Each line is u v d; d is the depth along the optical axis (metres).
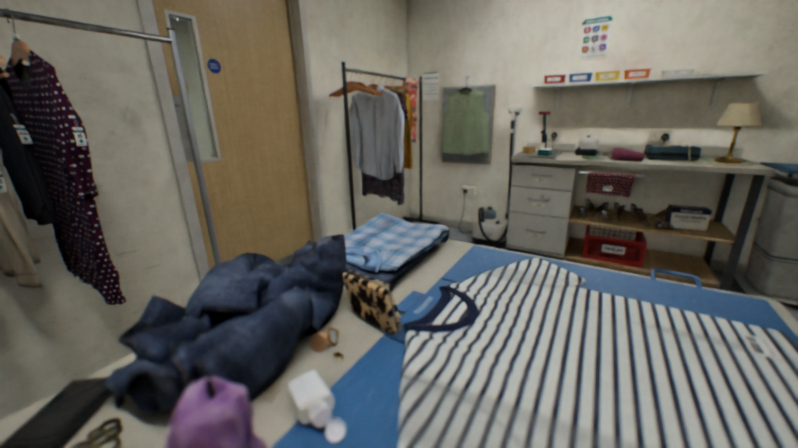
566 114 2.865
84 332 1.484
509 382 0.451
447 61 3.270
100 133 1.437
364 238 0.883
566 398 0.425
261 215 2.283
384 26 3.061
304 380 0.442
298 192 2.541
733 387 0.437
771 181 2.203
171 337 0.455
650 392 0.431
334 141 2.699
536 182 2.591
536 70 2.893
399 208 3.761
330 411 0.386
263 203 2.284
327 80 2.541
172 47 1.372
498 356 0.500
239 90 2.026
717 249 2.581
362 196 3.128
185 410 0.303
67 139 0.989
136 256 1.616
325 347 0.533
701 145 2.467
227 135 2.000
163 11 1.635
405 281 0.761
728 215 2.494
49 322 1.380
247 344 0.418
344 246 0.634
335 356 0.517
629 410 0.406
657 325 0.566
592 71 2.689
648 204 2.733
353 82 2.336
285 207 2.453
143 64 1.535
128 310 1.618
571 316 0.595
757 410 0.403
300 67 2.338
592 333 0.549
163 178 1.670
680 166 2.094
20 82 1.079
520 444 0.368
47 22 1.063
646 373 0.463
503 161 3.248
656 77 2.496
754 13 2.162
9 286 1.269
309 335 0.578
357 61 2.807
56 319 1.397
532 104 2.981
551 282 0.716
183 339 0.462
